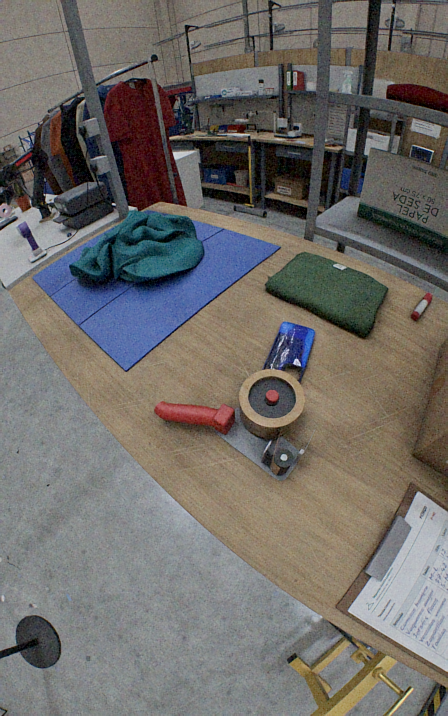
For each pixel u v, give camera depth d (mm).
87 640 742
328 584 275
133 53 8043
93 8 5282
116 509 1151
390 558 274
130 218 750
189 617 832
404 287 626
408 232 718
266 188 3065
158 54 8827
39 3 3958
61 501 1174
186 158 2280
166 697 587
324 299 569
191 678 649
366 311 535
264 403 412
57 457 1331
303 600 267
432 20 3024
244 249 769
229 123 2908
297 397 401
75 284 752
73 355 574
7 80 5448
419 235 695
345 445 399
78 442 1384
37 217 1356
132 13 6375
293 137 2272
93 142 1045
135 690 603
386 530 305
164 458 416
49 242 1029
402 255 649
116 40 7049
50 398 1585
